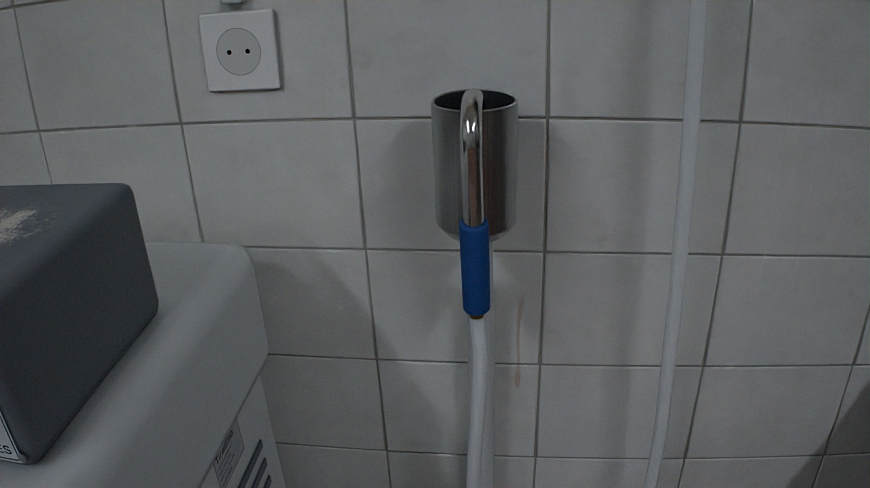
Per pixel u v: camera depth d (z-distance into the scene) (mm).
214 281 683
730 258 760
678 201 737
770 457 886
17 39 727
